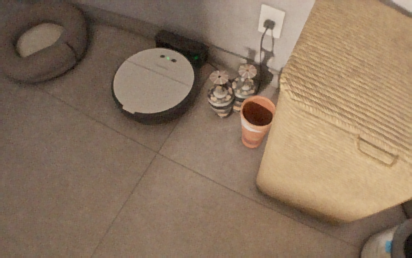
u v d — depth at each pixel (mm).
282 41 983
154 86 1108
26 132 1133
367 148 473
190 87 1099
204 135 1101
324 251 883
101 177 1035
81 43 1233
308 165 645
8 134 1132
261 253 896
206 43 1192
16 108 1194
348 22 560
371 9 586
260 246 907
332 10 578
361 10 582
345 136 482
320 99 470
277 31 946
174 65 1151
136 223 956
